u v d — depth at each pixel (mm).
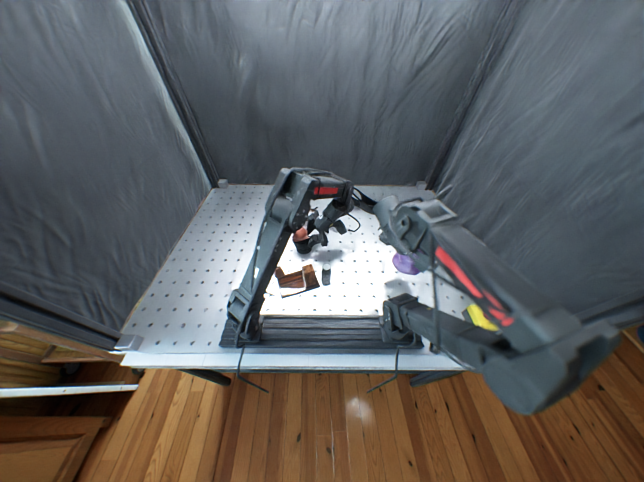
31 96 414
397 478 988
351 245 832
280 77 772
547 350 192
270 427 1107
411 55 723
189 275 731
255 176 1094
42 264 433
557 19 520
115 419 1124
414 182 1109
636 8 392
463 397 1200
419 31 678
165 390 1212
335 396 1199
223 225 905
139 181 663
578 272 478
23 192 401
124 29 605
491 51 682
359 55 723
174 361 552
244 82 781
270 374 1270
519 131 623
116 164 590
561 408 1170
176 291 688
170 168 796
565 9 503
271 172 1071
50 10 440
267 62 738
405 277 732
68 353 1148
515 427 1114
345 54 725
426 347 578
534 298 231
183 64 747
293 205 435
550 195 537
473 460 1030
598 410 1165
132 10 617
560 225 511
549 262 535
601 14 442
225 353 565
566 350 189
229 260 777
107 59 559
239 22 665
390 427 1110
